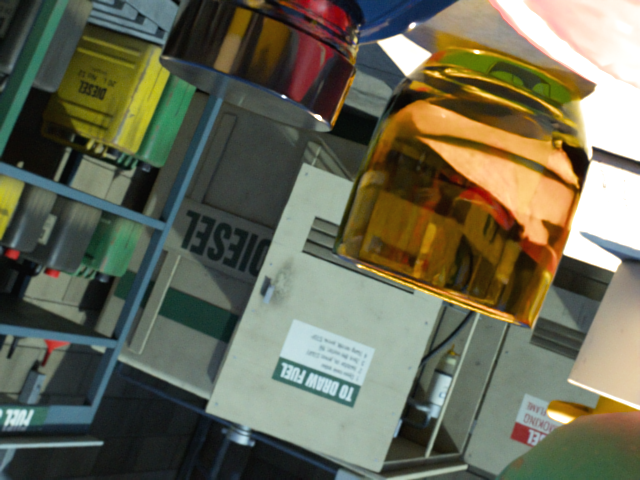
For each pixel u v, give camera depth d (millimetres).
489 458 5386
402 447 5092
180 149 4588
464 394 5469
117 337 3848
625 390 732
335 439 4036
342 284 4083
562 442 75
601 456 73
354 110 4510
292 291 4042
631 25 181
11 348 3574
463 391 5474
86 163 4326
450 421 5455
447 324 5586
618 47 195
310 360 4037
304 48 198
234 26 196
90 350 4761
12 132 3865
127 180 4634
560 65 353
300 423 4013
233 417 3964
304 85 199
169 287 4438
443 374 5237
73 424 3731
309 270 4061
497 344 5485
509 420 5409
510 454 5374
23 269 3617
